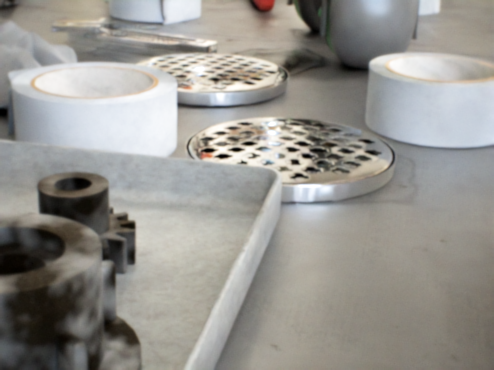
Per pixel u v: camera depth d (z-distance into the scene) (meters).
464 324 0.404
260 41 0.955
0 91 0.663
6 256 0.332
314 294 0.426
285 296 0.423
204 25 1.025
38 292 0.292
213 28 1.011
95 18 1.041
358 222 0.509
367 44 0.818
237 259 0.390
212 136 0.604
